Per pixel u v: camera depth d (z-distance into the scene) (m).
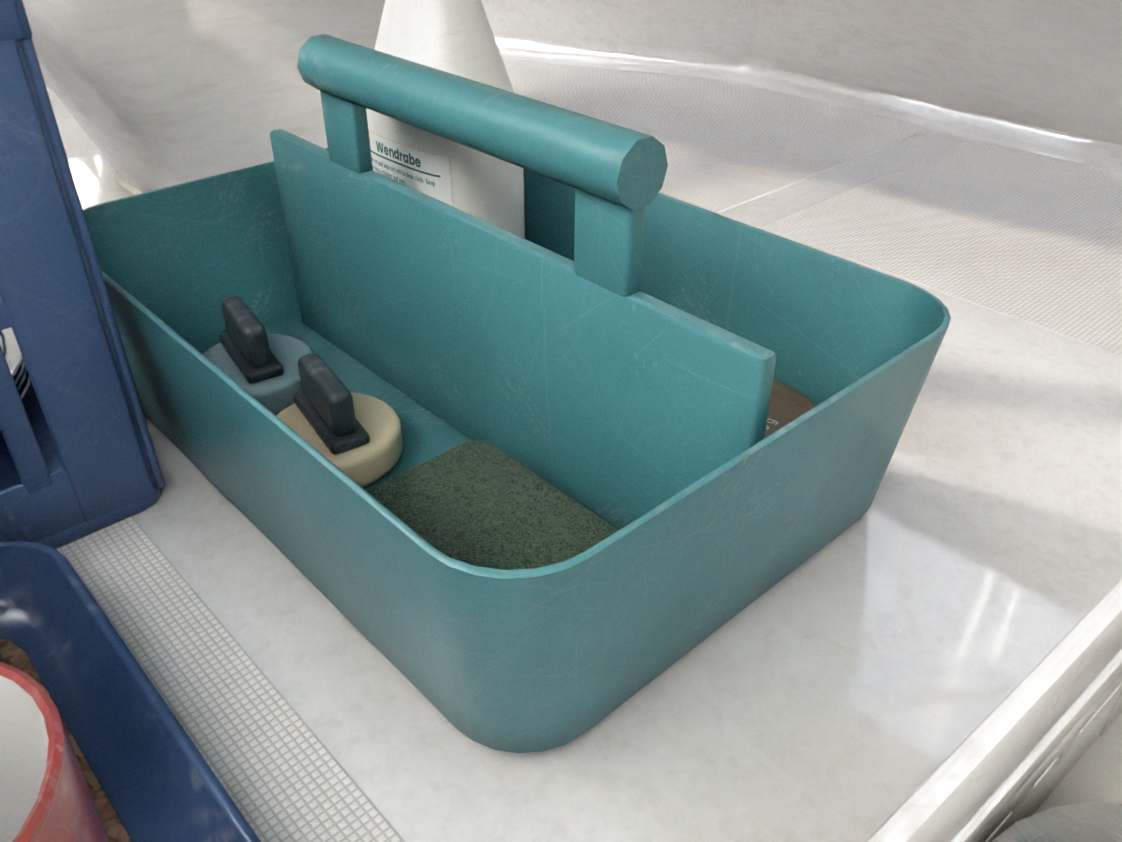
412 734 0.313
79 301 0.352
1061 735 0.246
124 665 0.307
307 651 0.343
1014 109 0.853
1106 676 0.258
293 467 0.306
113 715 0.309
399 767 0.303
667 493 0.352
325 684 0.331
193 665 0.337
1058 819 0.221
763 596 0.367
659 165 0.308
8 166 0.318
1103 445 0.451
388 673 0.335
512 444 0.421
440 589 0.255
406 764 0.304
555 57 1.089
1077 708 0.249
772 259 0.426
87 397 0.370
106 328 0.368
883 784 0.298
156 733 0.291
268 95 0.630
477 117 0.339
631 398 0.346
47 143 0.329
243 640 0.348
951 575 0.377
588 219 0.326
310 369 0.415
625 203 0.304
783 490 0.318
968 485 0.425
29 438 0.361
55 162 0.331
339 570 0.324
